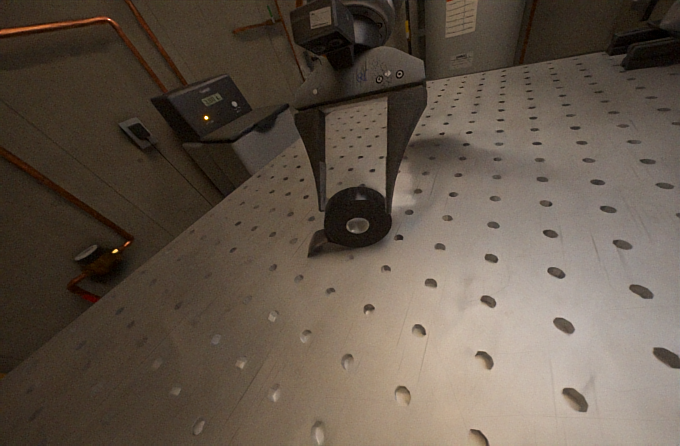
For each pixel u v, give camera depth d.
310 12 0.163
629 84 0.395
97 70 0.817
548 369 0.152
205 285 0.308
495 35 1.207
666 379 0.135
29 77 0.702
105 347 0.275
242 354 0.220
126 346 0.267
